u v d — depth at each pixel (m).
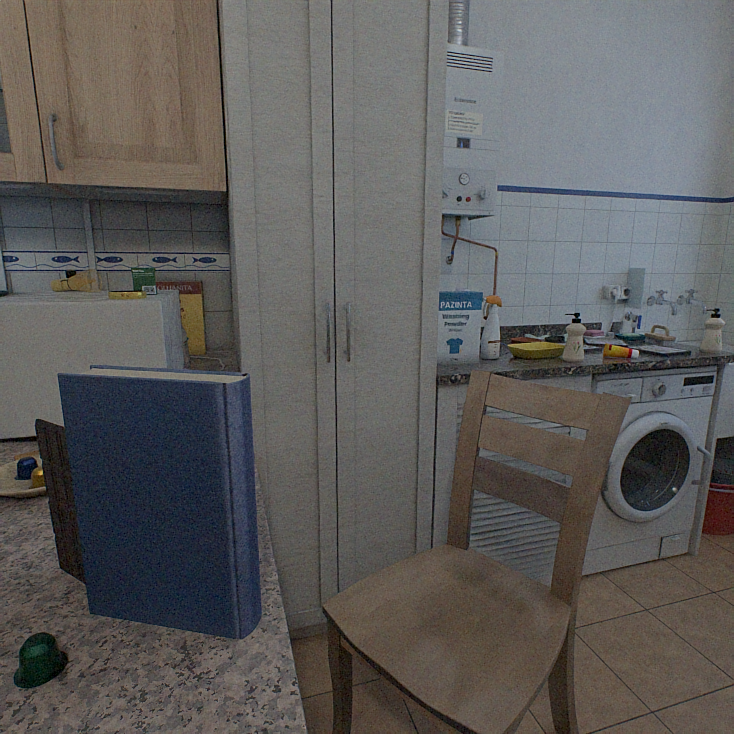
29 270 1.654
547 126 2.124
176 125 1.411
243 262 1.275
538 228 2.208
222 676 0.386
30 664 0.376
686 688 1.429
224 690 0.373
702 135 2.378
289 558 1.498
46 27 1.277
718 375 1.931
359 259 1.374
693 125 2.350
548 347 1.889
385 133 1.325
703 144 2.390
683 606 1.774
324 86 1.248
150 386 0.389
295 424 1.416
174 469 0.401
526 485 1.224
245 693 0.371
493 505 1.690
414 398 1.515
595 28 2.098
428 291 1.447
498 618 1.090
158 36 1.354
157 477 0.406
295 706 0.360
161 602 0.433
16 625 0.440
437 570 1.255
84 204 1.652
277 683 0.380
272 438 1.404
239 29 1.166
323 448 1.449
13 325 0.843
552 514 1.163
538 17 2.014
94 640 0.423
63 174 1.353
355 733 1.289
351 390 1.438
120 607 0.445
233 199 1.238
